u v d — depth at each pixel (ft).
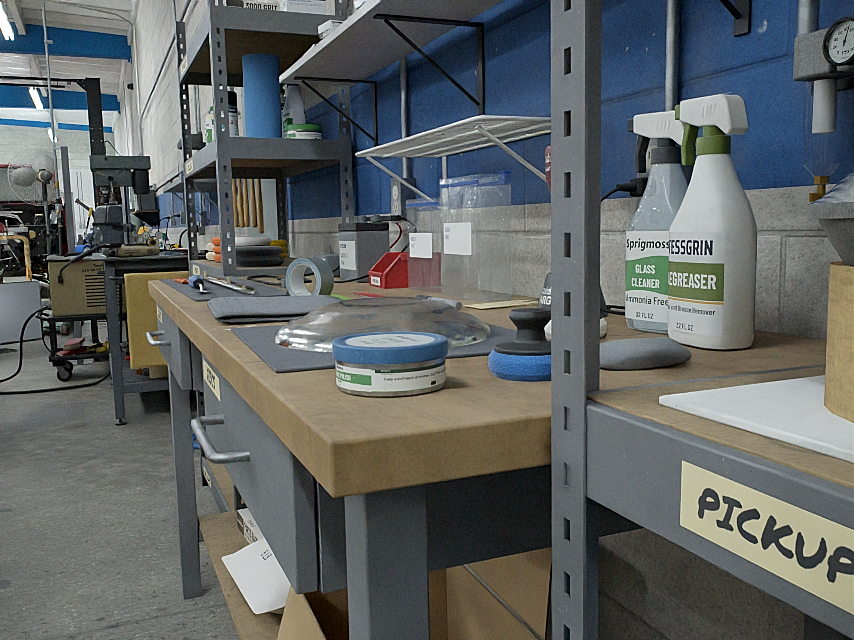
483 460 1.766
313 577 2.182
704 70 3.391
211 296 5.112
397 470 1.687
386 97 6.984
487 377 2.270
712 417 1.465
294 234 10.543
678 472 1.379
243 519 6.842
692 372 2.277
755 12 3.115
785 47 2.993
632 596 4.122
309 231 9.798
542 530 2.448
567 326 1.661
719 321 2.601
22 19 38.104
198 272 9.352
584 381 1.620
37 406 15.553
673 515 1.399
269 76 8.088
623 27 3.877
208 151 7.898
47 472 11.231
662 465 1.418
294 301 3.986
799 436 1.287
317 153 7.681
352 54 6.086
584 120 1.555
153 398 16.060
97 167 21.190
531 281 4.864
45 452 12.262
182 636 6.604
